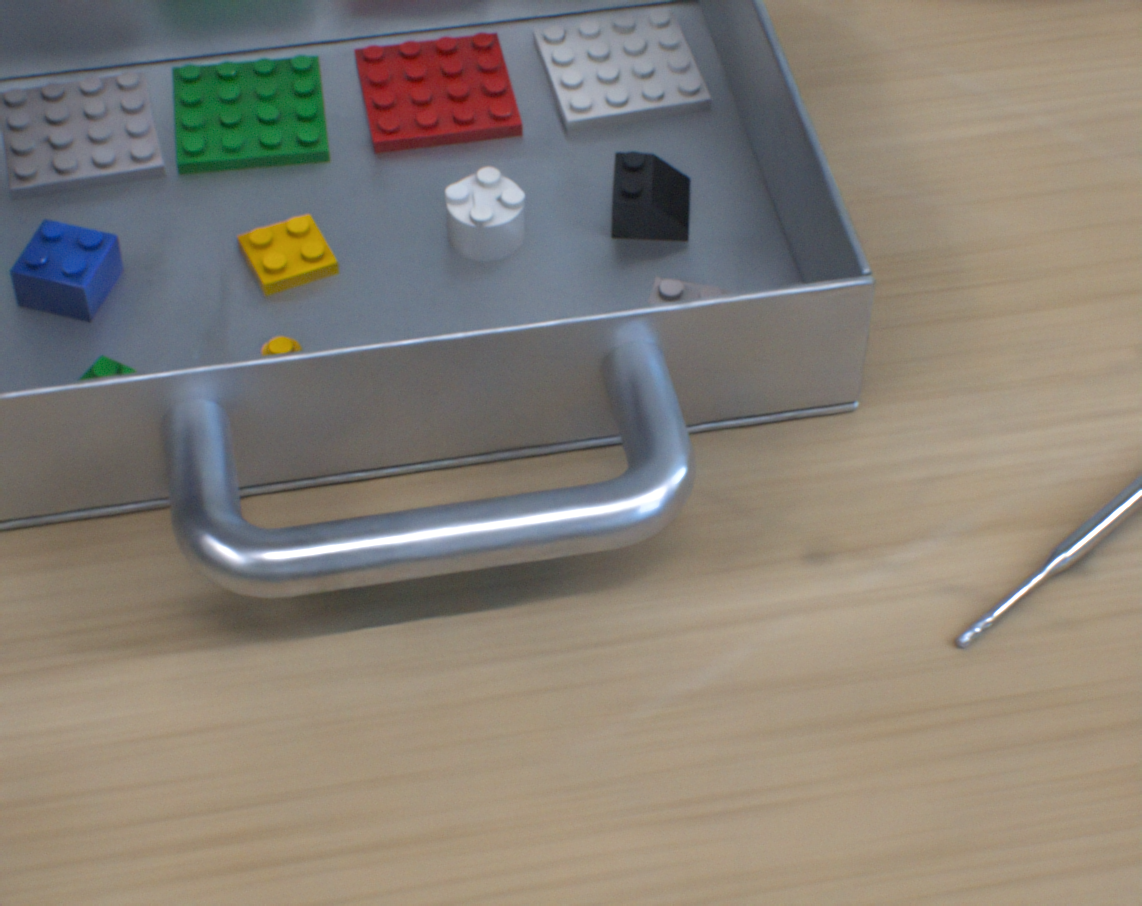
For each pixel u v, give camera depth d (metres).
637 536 0.412
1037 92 0.526
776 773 0.406
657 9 0.541
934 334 0.476
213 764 0.406
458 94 0.513
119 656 0.421
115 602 0.429
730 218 0.495
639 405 0.425
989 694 0.417
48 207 0.495
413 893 0.390
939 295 0.484
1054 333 0.477
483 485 0.449
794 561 0.437
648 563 0.436
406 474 0.450
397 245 0.488
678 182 0.494
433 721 0.413
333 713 0.414
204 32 0.523
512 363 0.433
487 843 0.396
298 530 0.405
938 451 0.455
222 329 0.472
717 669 0.421
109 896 0.389
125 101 0.510
